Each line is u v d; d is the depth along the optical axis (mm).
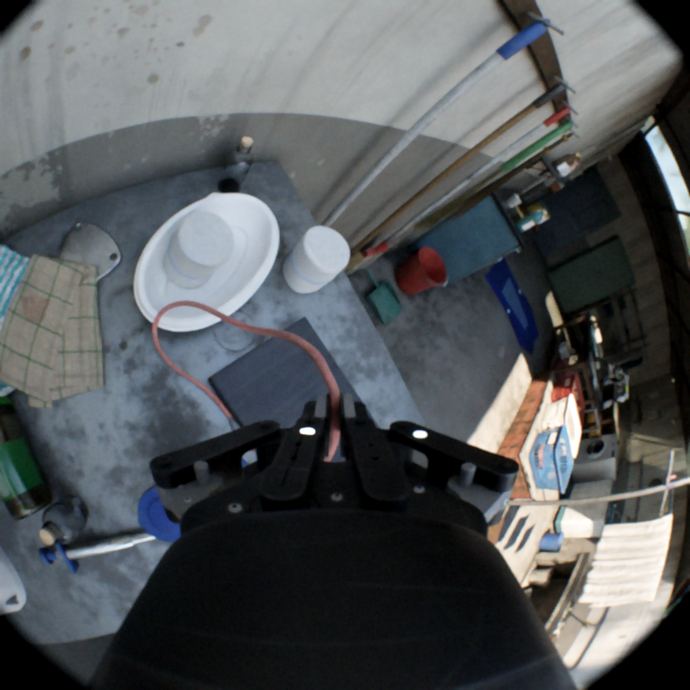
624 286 3304
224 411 309
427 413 1803
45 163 170
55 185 210
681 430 1762
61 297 228
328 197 750
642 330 3211
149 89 196
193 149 339
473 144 778
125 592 159
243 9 152
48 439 186
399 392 453
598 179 3167
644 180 1953
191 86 229
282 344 359
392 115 484
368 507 62
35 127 119
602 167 3060
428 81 397
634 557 423
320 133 459
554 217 4235
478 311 2521
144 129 247
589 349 2494
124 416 250
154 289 299
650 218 2546
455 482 83
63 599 93
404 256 2169
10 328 164
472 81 338
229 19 159
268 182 450
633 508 1707
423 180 946
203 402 304
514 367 2638
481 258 1774
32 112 99
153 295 294
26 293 189
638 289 3297
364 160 634
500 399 2327
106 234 282
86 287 251
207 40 174
